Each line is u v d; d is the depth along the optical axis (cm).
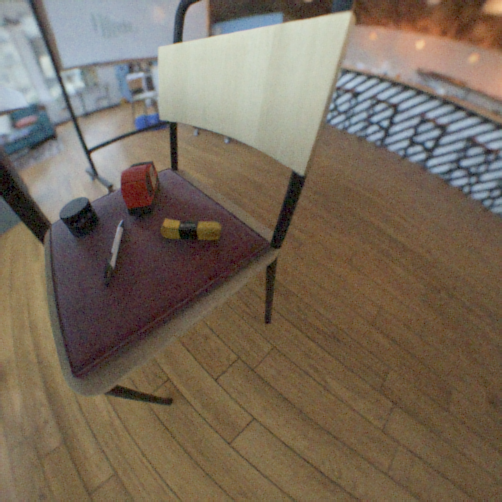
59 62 56.5
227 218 34.2
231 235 31.4
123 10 61.0
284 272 83.7
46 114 209.4
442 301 74.4
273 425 46.0
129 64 429.7
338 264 88.0
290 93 17.3
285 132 20.3
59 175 146.1
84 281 24.0
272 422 46.6
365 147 231.2
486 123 132.6
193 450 39.8
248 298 74.9
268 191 124.8
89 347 18.2
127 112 361.5
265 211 110.5
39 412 37.1
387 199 135.2
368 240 100.5
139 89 512.1
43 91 302.4
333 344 63.4
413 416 43.3
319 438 42.7
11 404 35.6
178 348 60.5
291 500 31.0
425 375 52.3
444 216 132.1
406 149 212.8
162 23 81.1
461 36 161.5
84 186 128.1
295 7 259.9
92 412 41.9
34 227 34.9
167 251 28.3
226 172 139.8
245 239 31.1
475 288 79.7
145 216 33.6
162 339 21.5
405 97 190.9
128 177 28.8
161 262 27.0
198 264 27.2
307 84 15.1
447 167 200.1
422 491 27.5
